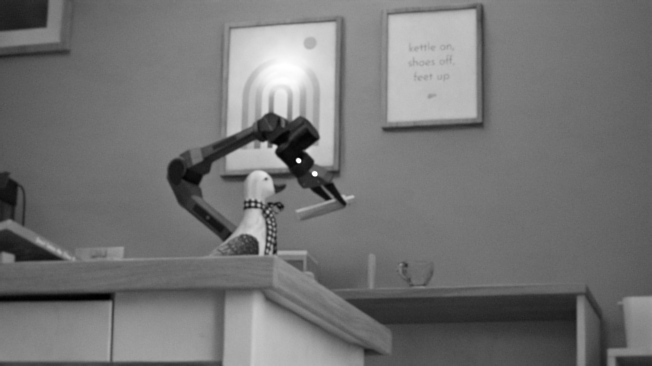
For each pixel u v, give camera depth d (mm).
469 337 4058
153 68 4482
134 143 4445
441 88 4240
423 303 3785
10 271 2113
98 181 4447
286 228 4278
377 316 3991
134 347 2098
